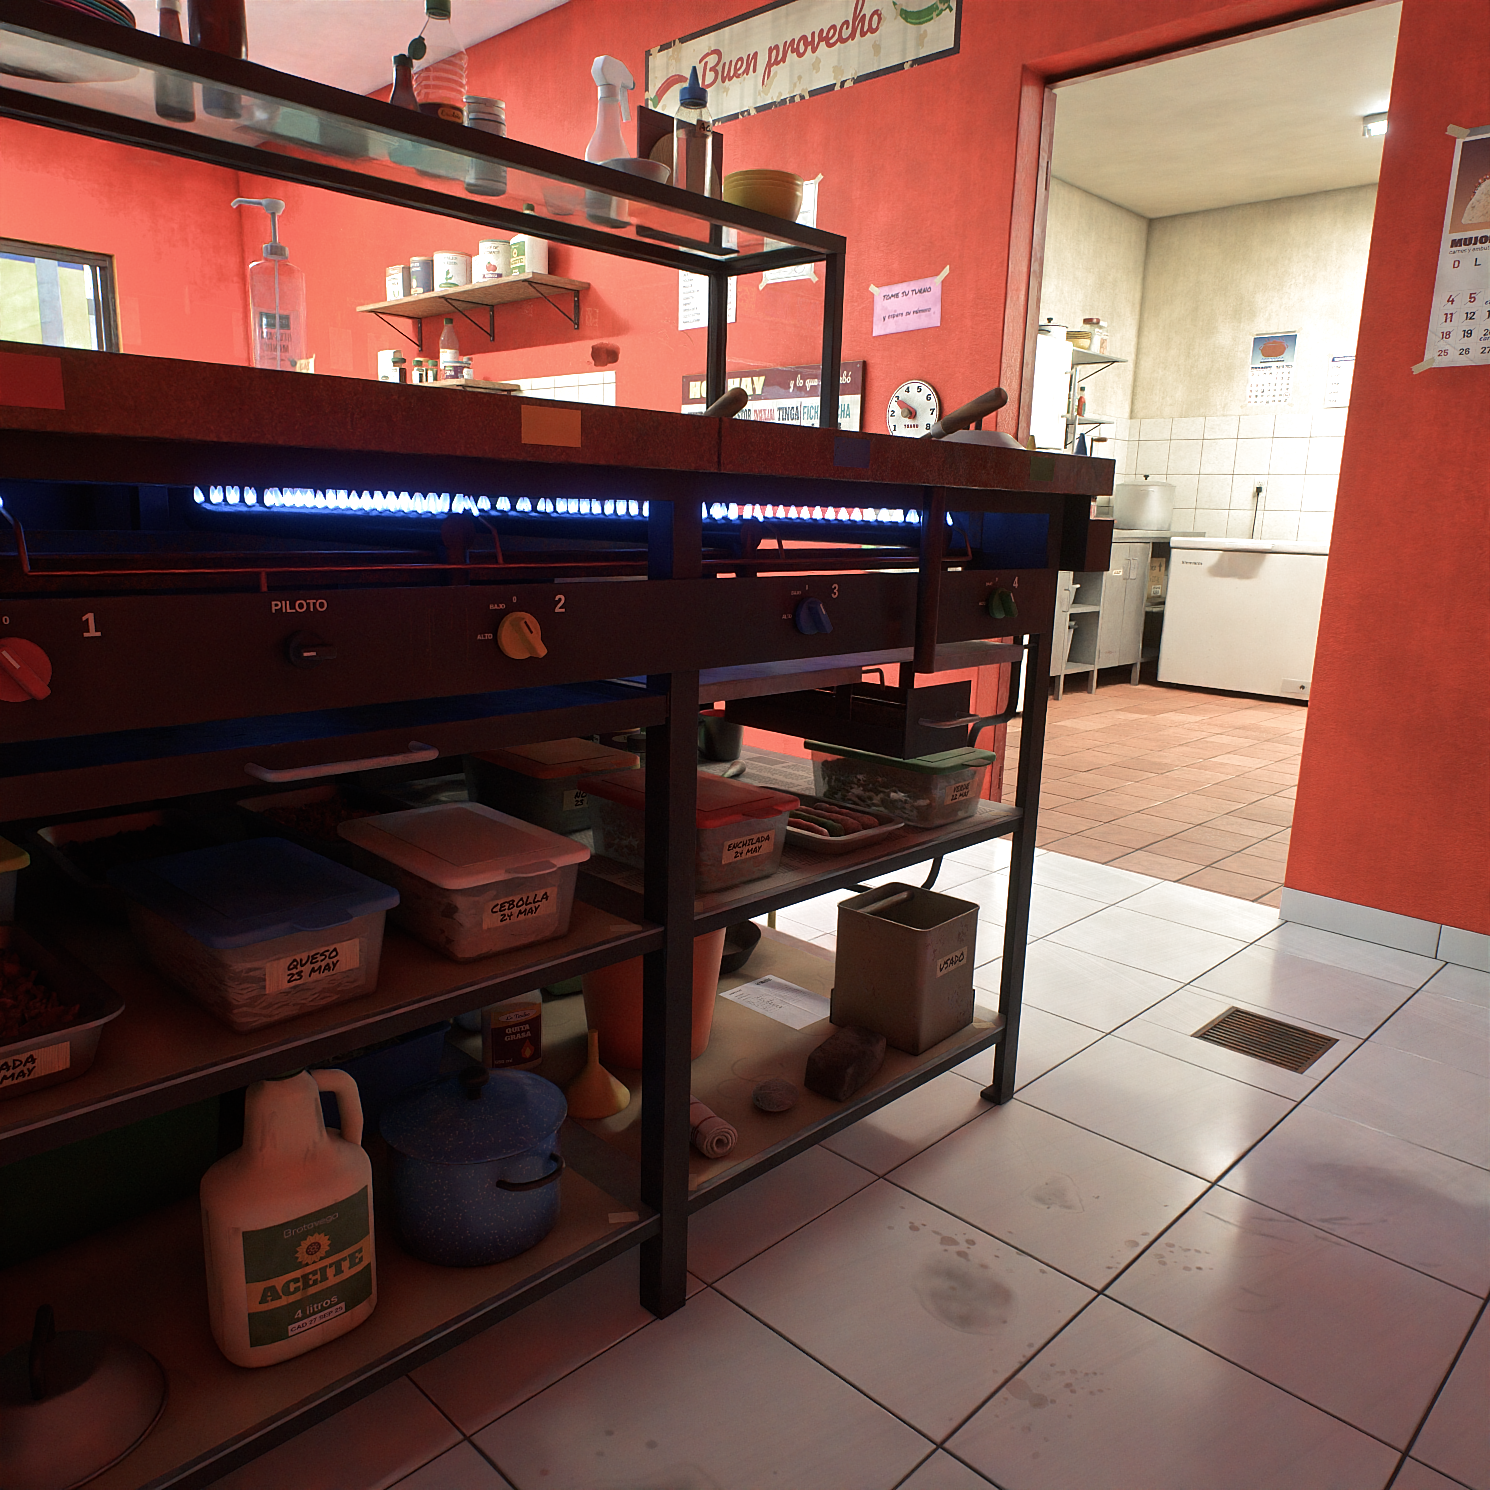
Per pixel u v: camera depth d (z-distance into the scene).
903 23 3.189
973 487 1.403
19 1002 0.921
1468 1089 1.963
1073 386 5.143
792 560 1.366
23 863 1.103
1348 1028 2.188
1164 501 6.709
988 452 1.412
